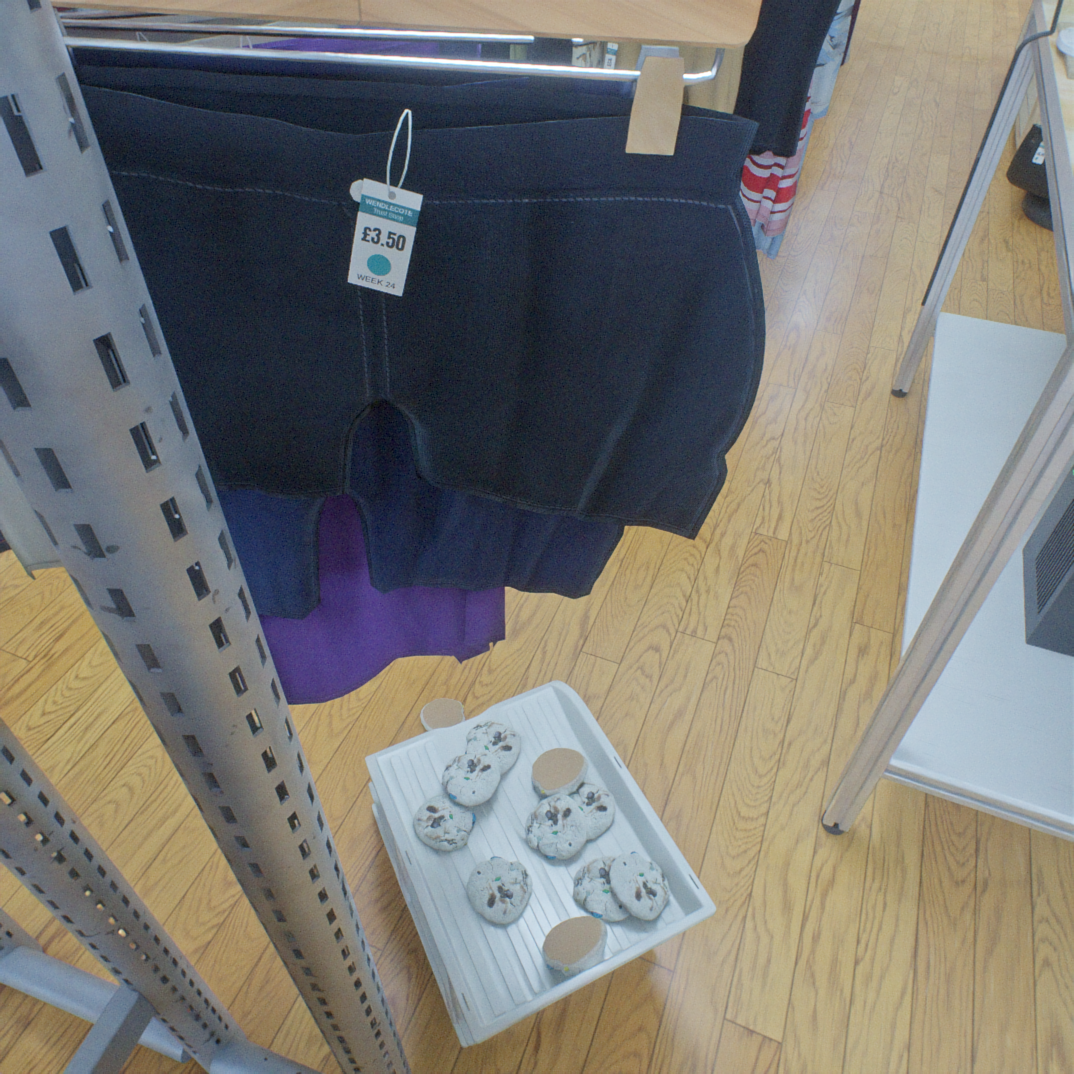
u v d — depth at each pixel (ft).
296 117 1.252
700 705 4.708
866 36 15.611
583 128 1.234
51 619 5.133
